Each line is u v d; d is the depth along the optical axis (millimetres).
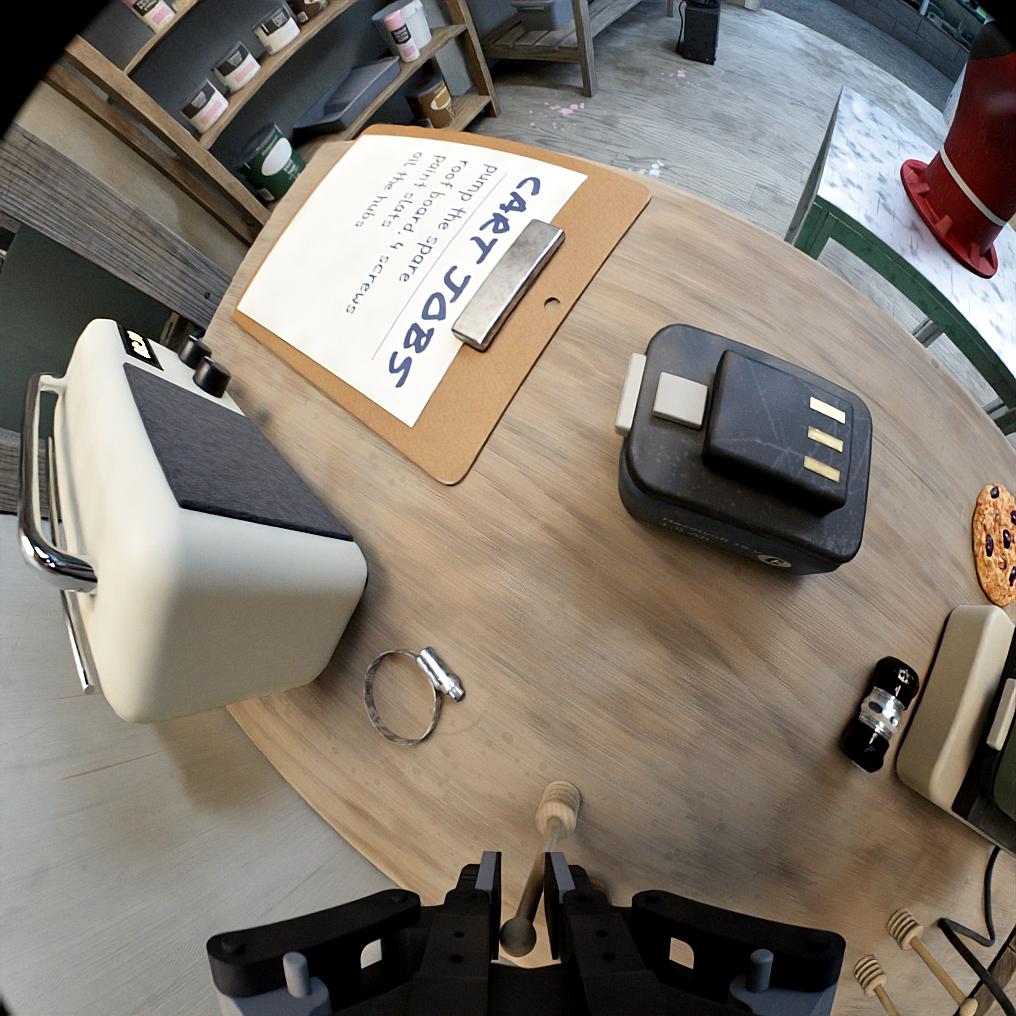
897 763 165
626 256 213
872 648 179
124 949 66
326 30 579
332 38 622
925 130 806
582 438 213
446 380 226
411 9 607
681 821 195
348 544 198
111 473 89
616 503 209
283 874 178
